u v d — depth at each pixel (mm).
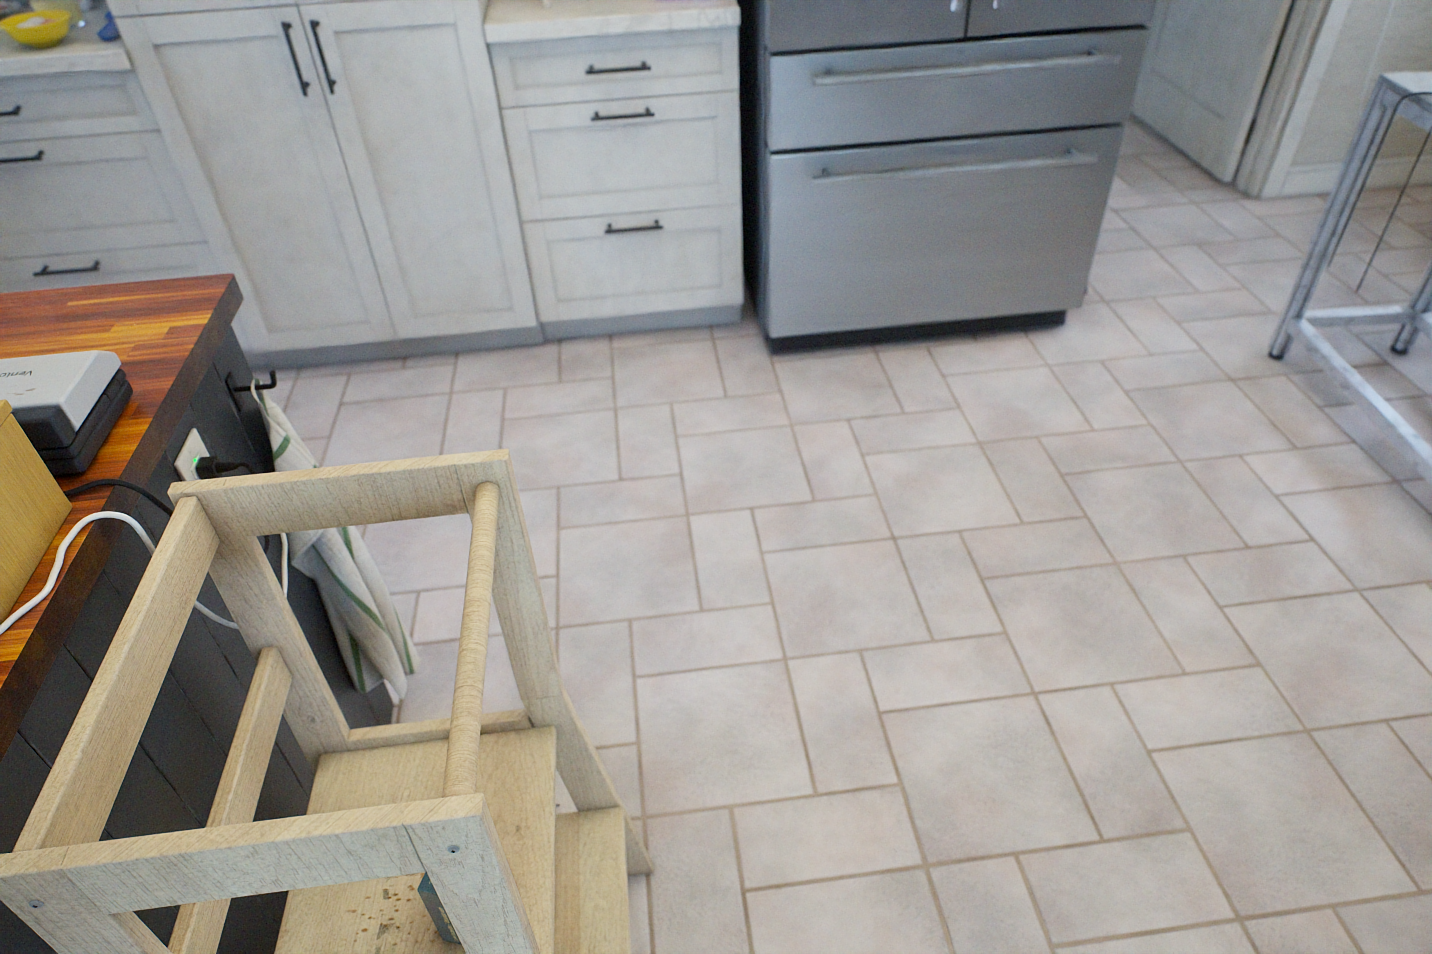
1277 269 3010
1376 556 2042
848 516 2196
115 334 1140
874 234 2453
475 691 778
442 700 1835
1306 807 1603
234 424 1248
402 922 1064
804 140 2268
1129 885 1512
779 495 2261
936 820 1608
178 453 1091
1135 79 2271
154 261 2451
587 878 1324
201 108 2215
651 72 2307
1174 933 1452
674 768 1703
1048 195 2442
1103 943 1445
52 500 865
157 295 1212
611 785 1386
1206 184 3515
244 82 2191
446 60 2214
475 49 2199
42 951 777
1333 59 3113
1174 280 2979
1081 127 2354
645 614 1987
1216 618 1926
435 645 1941
